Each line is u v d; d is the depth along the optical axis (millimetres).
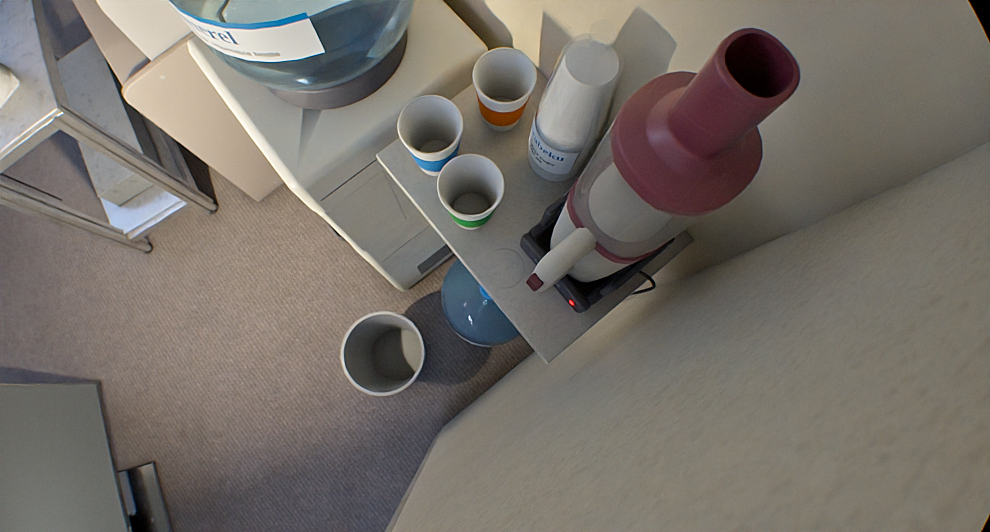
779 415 182
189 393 1484
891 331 168
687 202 285
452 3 730
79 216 1232
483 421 866
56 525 1079
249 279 1547
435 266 1507
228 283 1544
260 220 1580
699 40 392
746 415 203
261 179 1497
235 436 1462
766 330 270
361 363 1373
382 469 1446
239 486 1435
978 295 138
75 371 1493
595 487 255
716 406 234
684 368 322
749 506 148
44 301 1534
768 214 464
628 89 522
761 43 224
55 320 1523
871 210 300
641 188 294
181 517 1417
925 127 272
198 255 1561
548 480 322
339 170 634
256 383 1490
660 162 284
